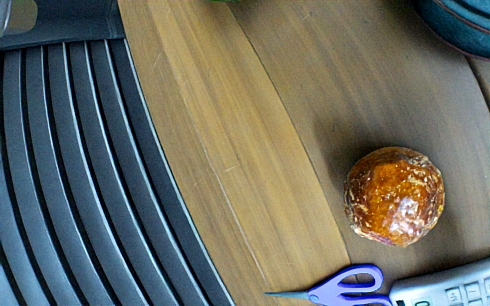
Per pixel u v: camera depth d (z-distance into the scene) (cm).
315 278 23.8
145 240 46.3
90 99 50.1
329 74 17.3
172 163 43.8
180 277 48.7
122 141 52.4
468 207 11.0
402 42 12.3
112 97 54.1
